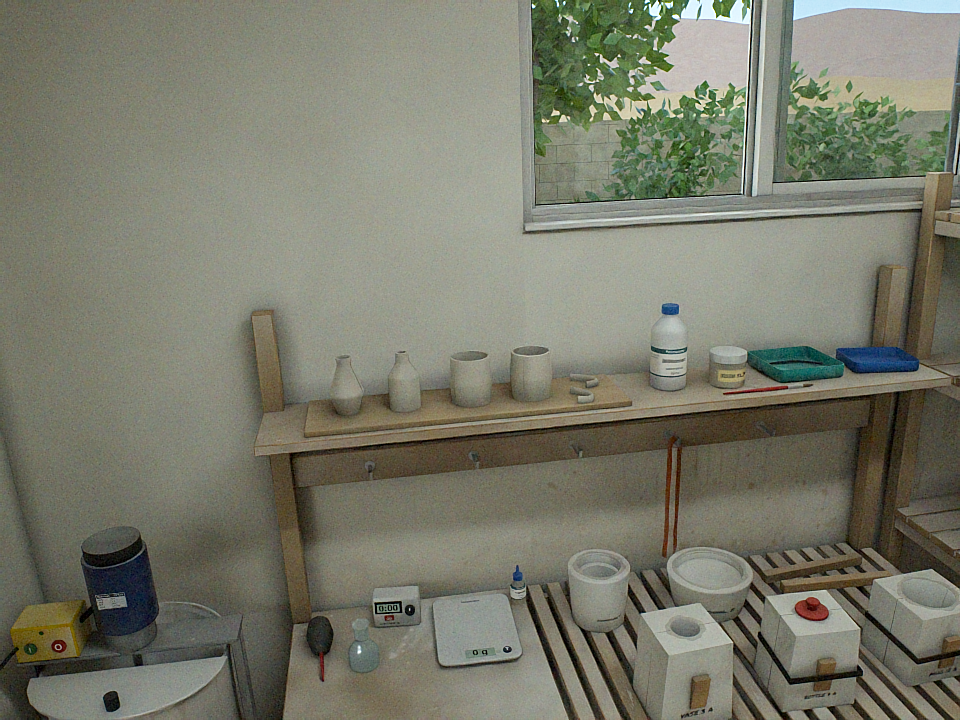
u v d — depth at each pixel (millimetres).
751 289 1651
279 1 1347
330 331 1533
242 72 1371
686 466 1753
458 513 1696
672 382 1512
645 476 1743
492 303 1569
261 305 1497
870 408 1737
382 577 1712
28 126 1340
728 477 1779
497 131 1472
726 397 1473
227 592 1664
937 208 1599
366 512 1660
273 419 1462
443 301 1552
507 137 1478
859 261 1672
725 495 1793
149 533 1597
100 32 1315
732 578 1652
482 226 1520
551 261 1563
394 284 1526
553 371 1633
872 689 1376
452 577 1740
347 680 1469
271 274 1483
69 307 1441
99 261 1425
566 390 1516
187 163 1401
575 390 1489
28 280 1415
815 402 1723
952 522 1736
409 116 1438
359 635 1601
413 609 1599
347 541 1673
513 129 1475
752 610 1632
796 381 1536
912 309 1695
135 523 1586
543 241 1548
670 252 1597
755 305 1663
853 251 1663
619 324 1626
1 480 1468
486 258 1540
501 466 1633
